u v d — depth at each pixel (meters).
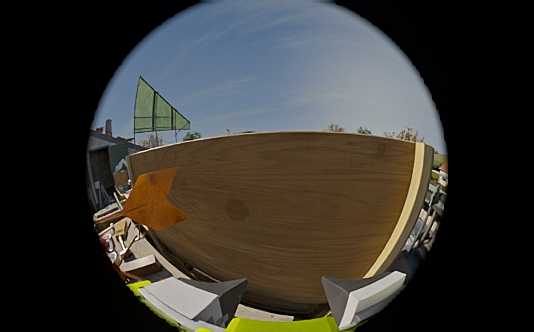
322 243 0.224
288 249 0.252
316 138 0.184
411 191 0.131
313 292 0.281
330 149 0.181
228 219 0.280
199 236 0.349
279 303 0.575
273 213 0.238
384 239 0.177
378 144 0.152
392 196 0.158
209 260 0.384
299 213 0.223
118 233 0.391
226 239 0.305
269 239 0.259
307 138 0.188
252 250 0.287
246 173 0.234
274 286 0.318
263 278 0.317
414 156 0.125
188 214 0.333
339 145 0.175
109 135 1.958
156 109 3.889
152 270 0.299
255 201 0.243
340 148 0.176
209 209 0.292
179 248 0.465
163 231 0.484
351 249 0.207
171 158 0.297
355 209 0.189
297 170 0.205
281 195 0.224
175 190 0.326
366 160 0.165
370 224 0.184
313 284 0.268
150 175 0.200
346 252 0.213
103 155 2.668
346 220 0.198
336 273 0.235
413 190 0.125
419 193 0.112
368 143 0.158
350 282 0.051
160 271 0.332
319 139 0.183
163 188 0.228
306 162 0.197
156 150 0.320
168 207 0.239
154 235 0.595
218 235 0.311
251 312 0.250
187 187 0.300
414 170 0.126
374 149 0.156
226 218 0.281
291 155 0.202
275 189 0.225
